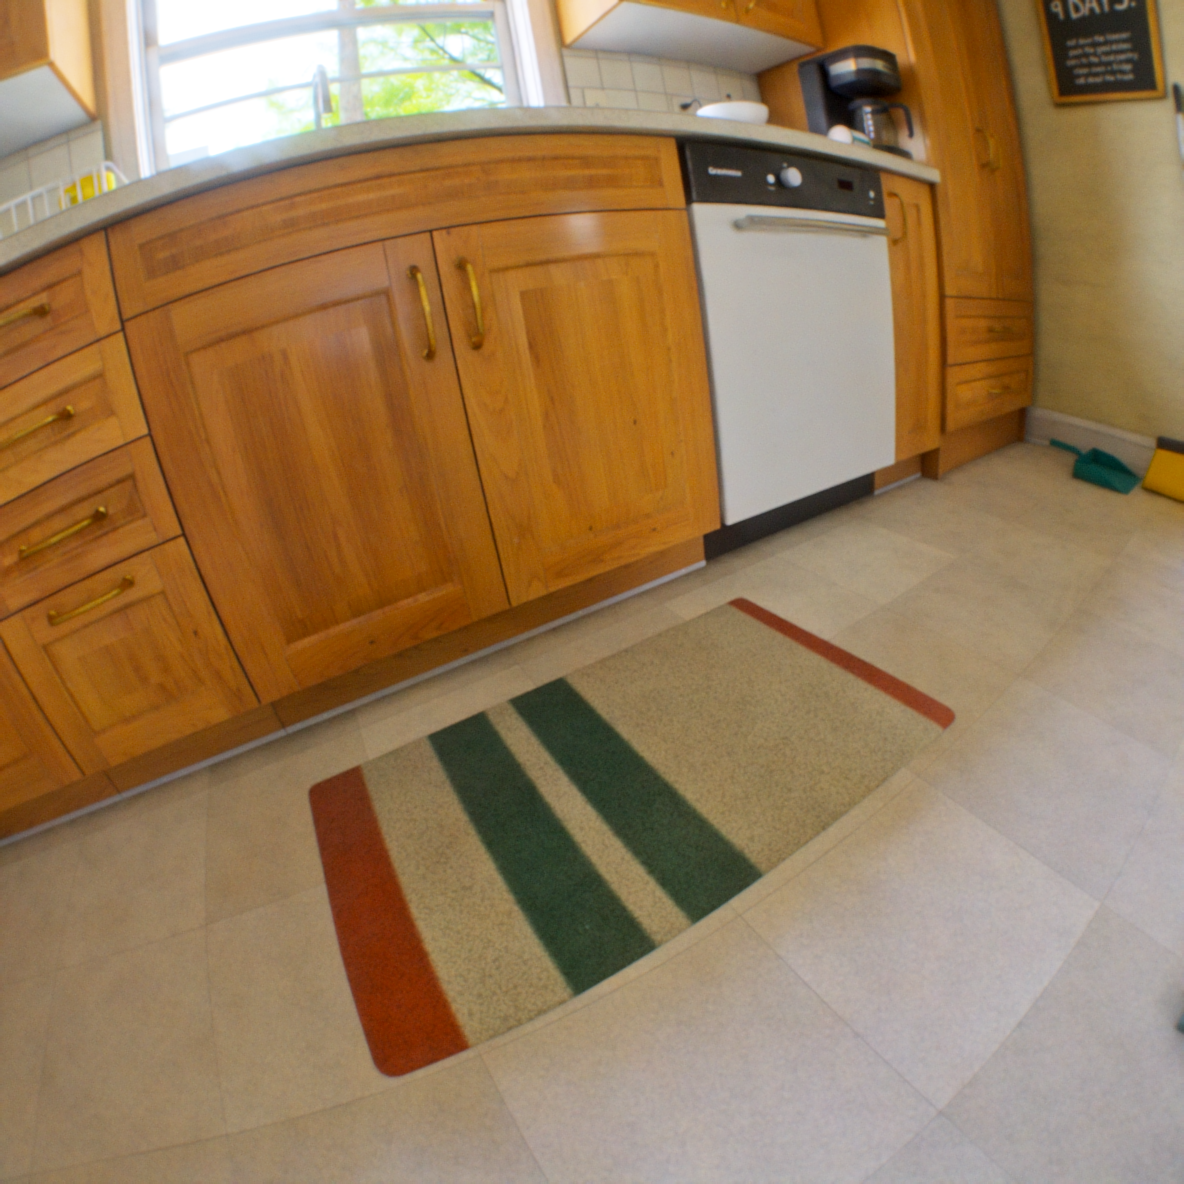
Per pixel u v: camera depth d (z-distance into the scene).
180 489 0.661
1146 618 0.798
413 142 0.629
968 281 1.290
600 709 0.885
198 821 0.741
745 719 0.813
